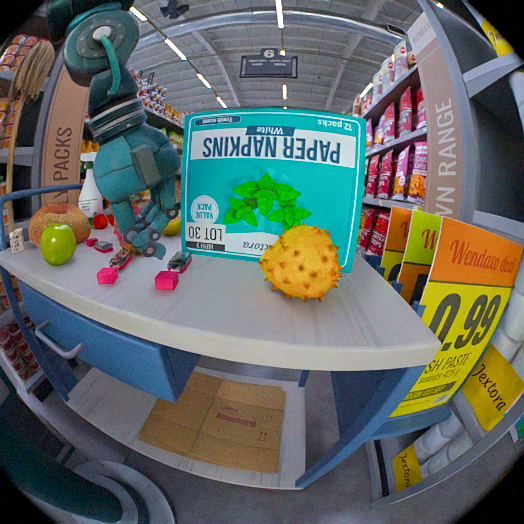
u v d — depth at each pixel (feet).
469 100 0.740
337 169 0.901
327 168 0.909
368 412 0.657
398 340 0.507
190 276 0.891
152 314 0.591
